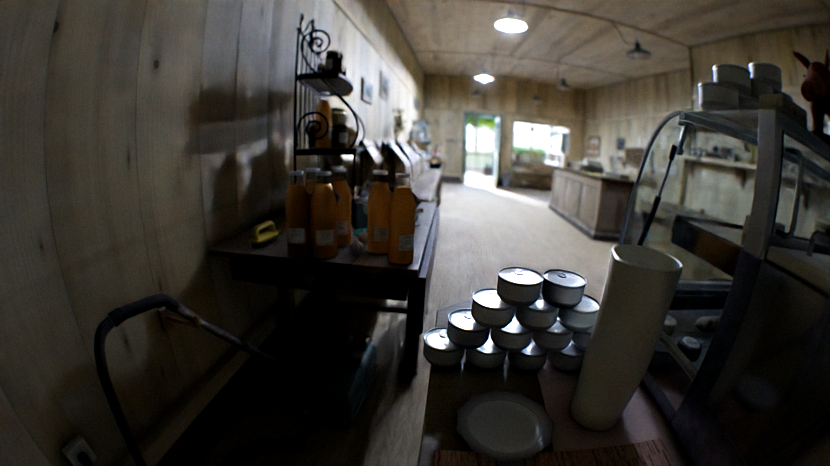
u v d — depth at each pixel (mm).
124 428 590
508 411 495
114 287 706
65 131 489
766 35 1361
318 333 1990
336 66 1435
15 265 374
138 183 782
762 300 241
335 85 1686
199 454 976
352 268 1062
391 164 2338
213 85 1057
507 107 9337
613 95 6874
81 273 586
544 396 529
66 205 528
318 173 1023
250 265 1182
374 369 1559
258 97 1386
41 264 455
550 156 9388
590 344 443
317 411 1203
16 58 273
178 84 873
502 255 3552
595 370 418
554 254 3625
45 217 464
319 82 1579
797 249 243
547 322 561
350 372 1358
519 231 4598
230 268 1319
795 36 928
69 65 442
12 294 360
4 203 335
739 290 292
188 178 1011
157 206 874
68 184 527
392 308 1951
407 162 2454
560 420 466
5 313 333
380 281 1114
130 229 766
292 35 1581
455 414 502
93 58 512
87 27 452
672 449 343
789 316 185
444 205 6311
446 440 446
